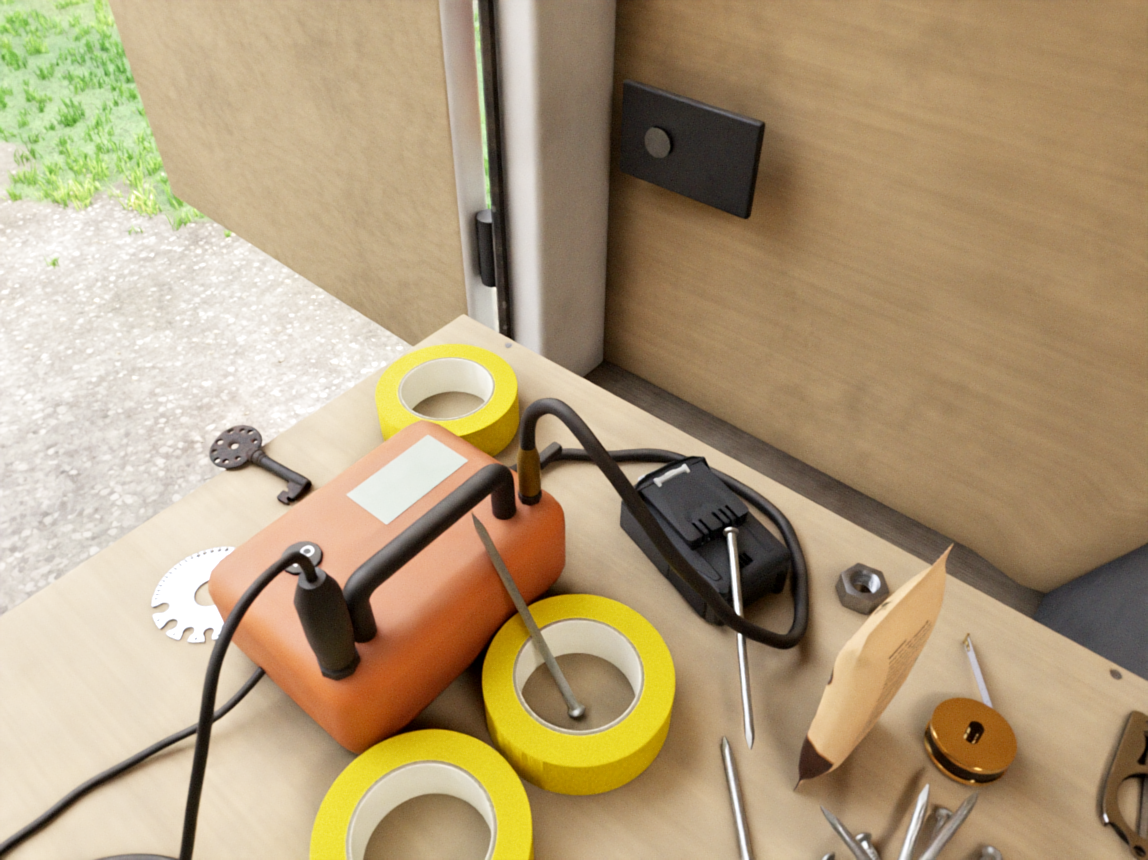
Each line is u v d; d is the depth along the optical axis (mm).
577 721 566
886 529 987
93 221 2545
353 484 595
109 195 2652
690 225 993
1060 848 507
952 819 478
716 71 867
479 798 507
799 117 835
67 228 2518
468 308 1110
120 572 655
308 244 1316
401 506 580
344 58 1010
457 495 523
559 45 848
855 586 641
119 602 635
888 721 564
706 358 1087
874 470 1005
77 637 614
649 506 652
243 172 1340
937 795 530
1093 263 732
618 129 988
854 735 473
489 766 505
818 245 898
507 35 838
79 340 2142
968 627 615
